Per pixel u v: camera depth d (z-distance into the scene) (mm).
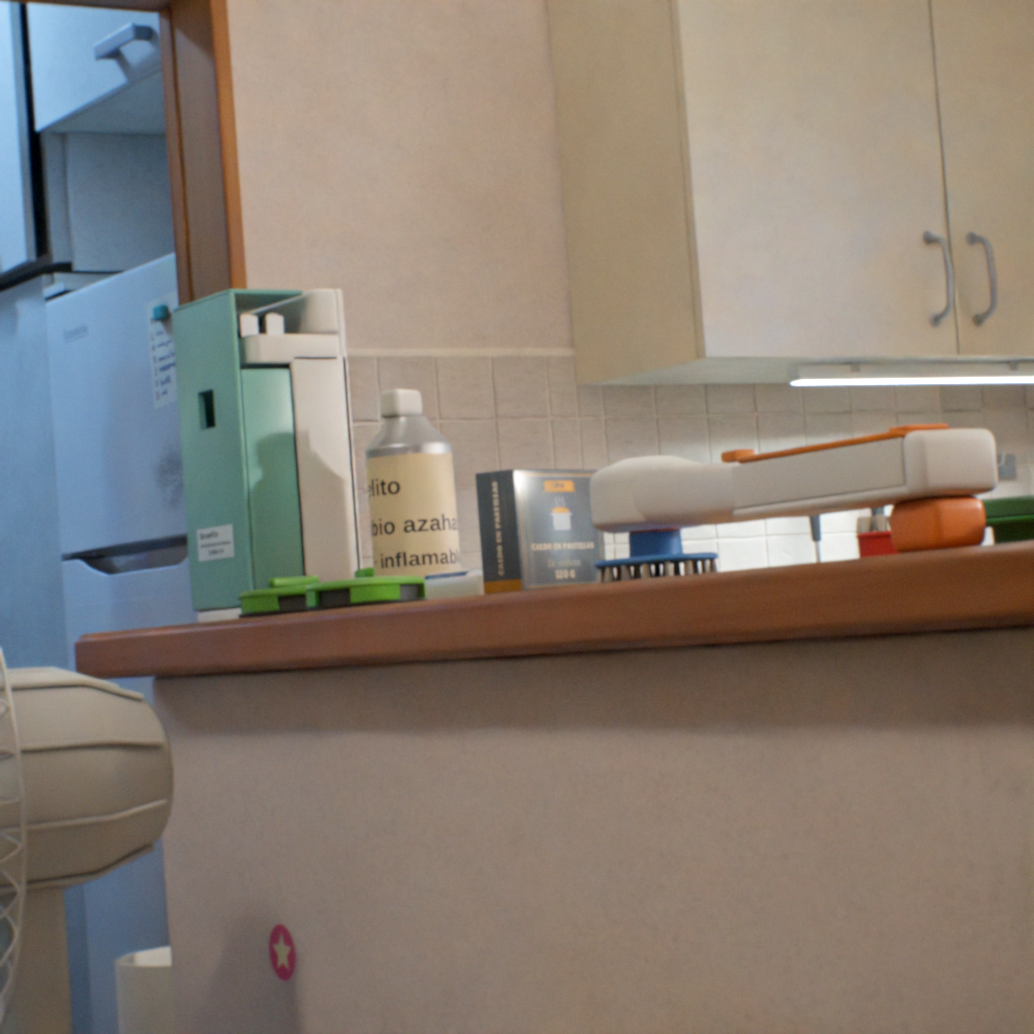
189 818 1576
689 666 1131
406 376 3724
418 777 1336
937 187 3881
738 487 1086
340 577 1572
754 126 3694
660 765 1152
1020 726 956
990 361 4002
